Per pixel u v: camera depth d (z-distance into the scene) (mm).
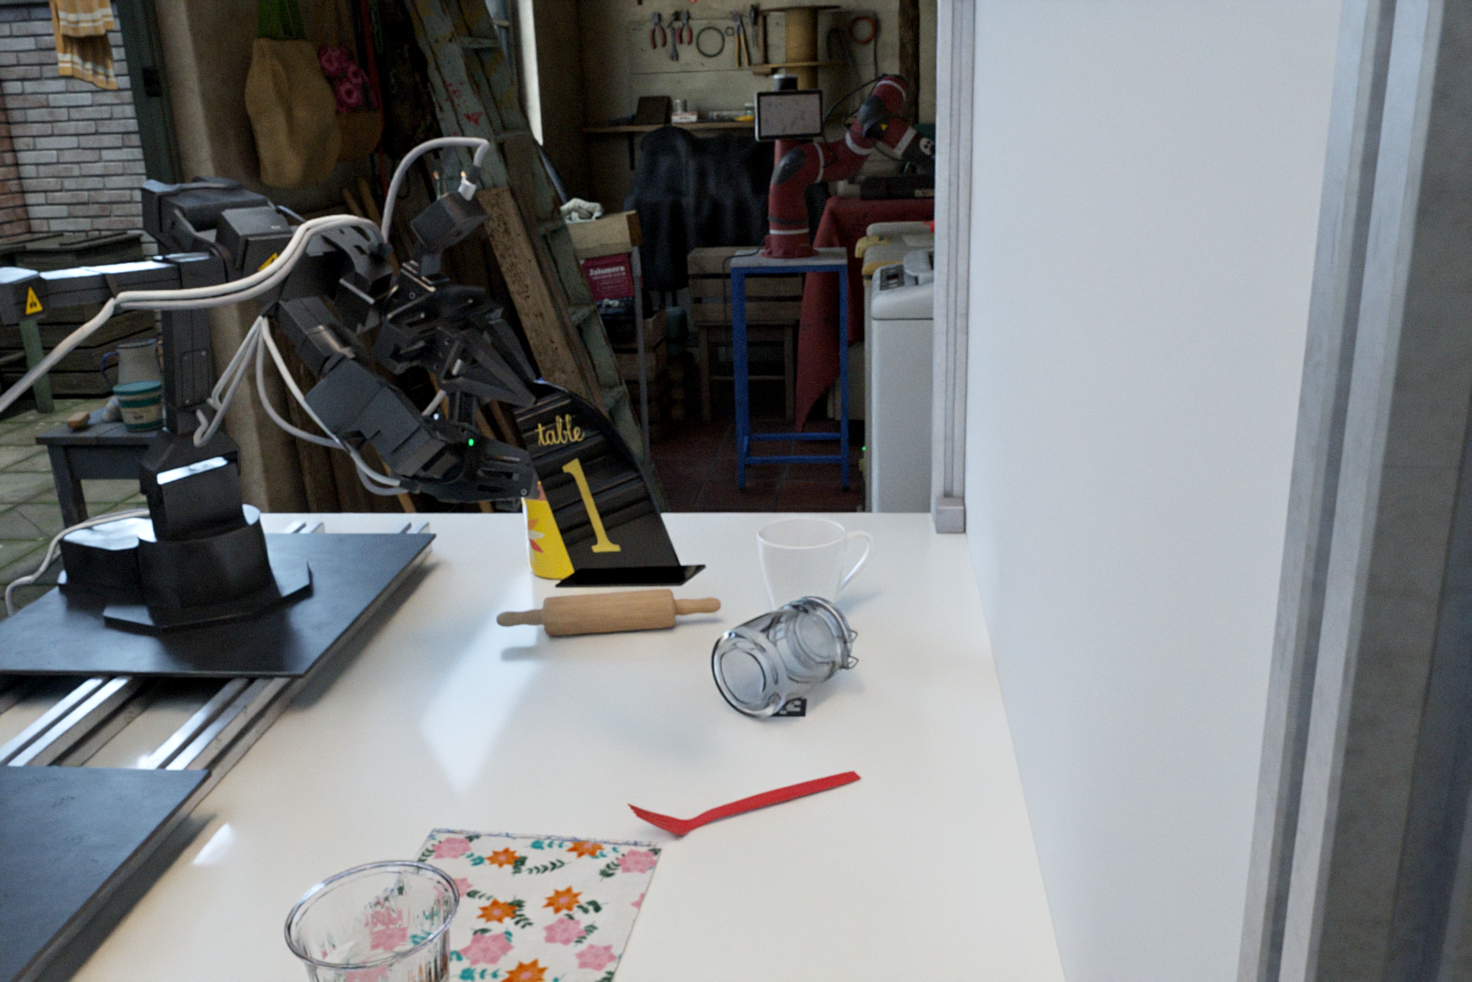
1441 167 194
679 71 6126
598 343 4183
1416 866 241
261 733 1137
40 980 829
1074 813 754
